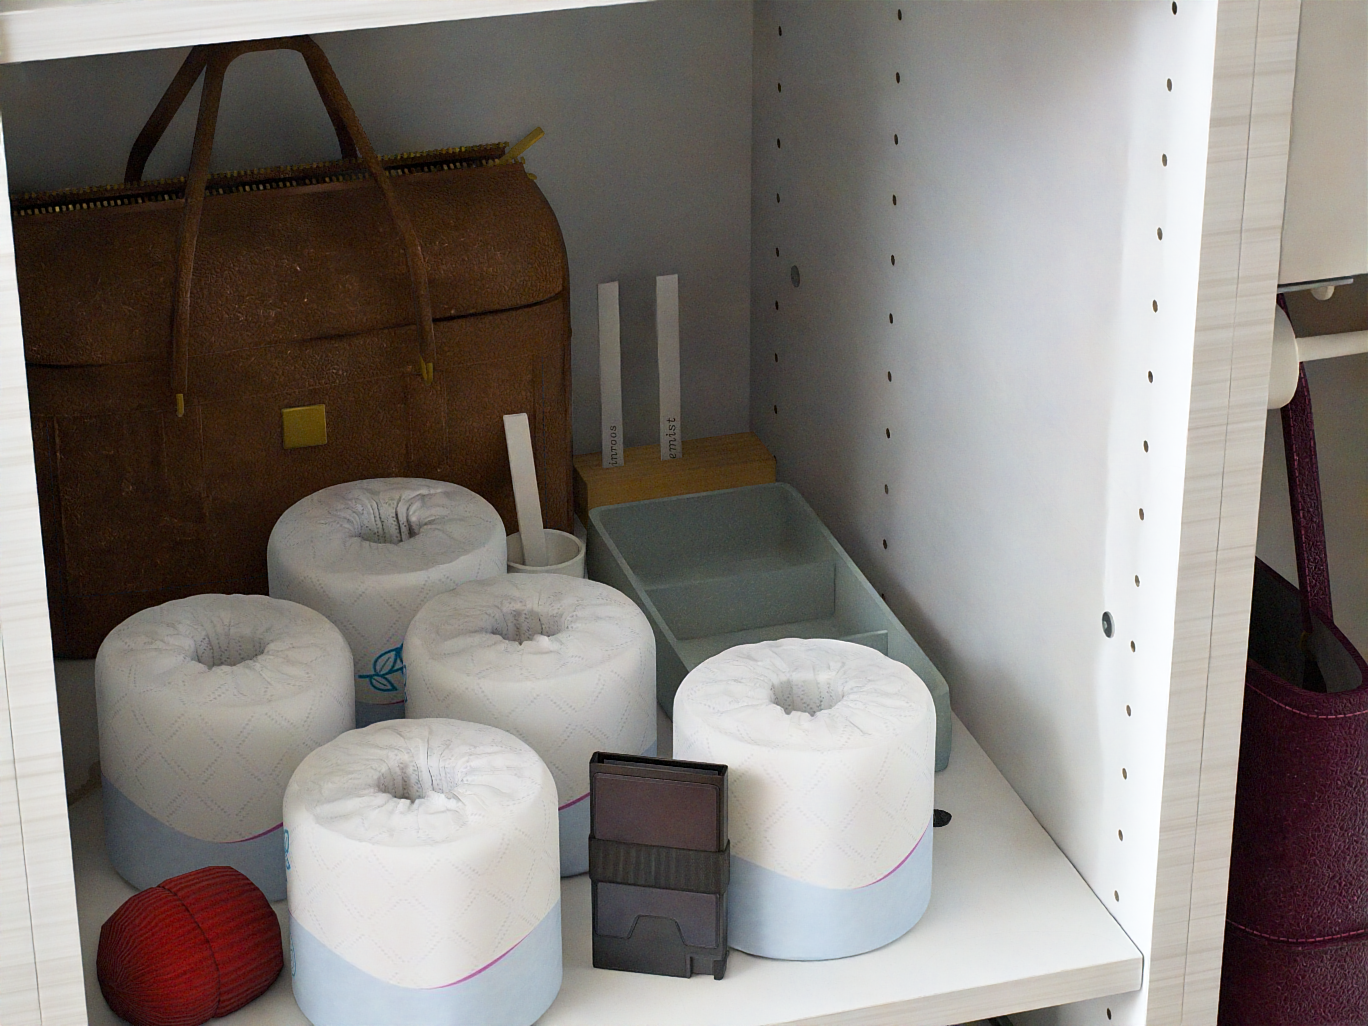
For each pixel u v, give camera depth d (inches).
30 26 46.09
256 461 67.21
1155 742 57.43
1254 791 60.22
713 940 57.92
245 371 66.24
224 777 59.07
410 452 68.04
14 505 48.85
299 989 57.14
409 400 67.61
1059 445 59.79
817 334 72.07
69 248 65.30
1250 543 55.83
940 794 64.00
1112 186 56.04
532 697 59.46
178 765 59.03
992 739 65.08
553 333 68.51
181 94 67.24
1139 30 54.18
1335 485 83.55
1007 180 60.48
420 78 71.74
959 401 64.34
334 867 55.02
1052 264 58.99
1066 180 57.88
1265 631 65.30
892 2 64.94
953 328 64.12
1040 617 61.79
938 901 60.68
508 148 73.03
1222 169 52.61
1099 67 55.90
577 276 74.84
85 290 65.01
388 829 55.05
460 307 67.28
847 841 57.86
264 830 59.74
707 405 77.22
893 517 68.92
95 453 66.17
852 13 67.22
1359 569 84.89
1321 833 59.57
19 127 69.54
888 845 58.33
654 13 72.73
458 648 60.60
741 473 74.39
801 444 74.18
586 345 75.63
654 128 73.88
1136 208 55.22
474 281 67.16
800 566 69.29
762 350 76.02
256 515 67.75
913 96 64.52
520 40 72.06
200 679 59.31
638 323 75.79
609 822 57.29
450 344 67.59
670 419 74.27
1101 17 55.55
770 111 73.13
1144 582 56.97
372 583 63.12
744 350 76.90
